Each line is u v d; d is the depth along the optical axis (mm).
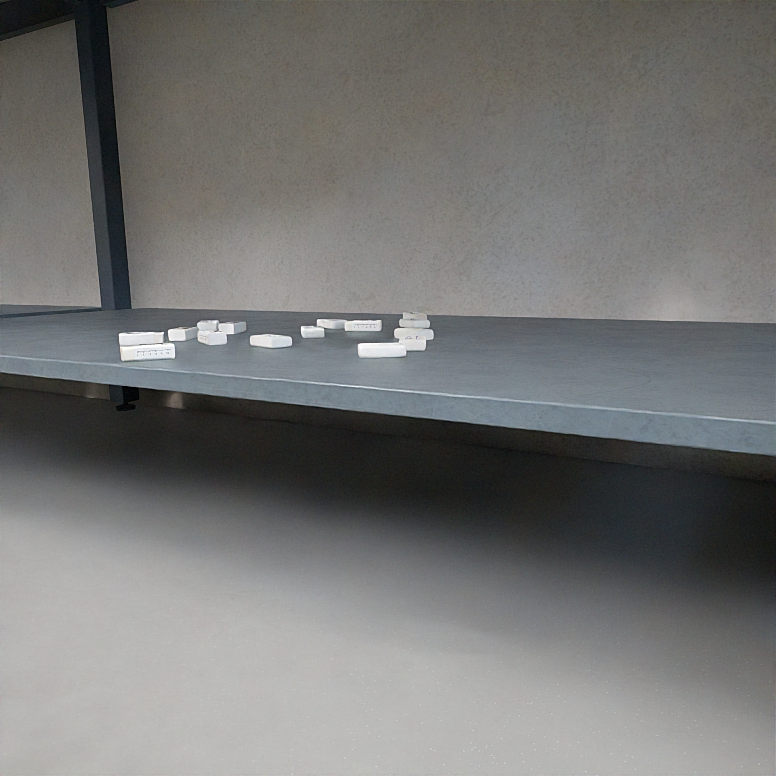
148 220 1401
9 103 1556
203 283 1356
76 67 1429
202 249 1342
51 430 1261
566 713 446
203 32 1250
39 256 1597
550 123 973
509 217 1026
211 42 1245
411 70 1063
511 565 667
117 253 1372
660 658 506
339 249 1185
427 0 1031
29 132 1539
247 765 403
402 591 616
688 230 909
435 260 1098
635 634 540
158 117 1340
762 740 418
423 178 1084
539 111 978
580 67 941
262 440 1166
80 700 466
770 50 830
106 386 1552
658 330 779
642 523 770
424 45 1046
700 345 632
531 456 1046
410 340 616
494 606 587
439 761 404
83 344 715
